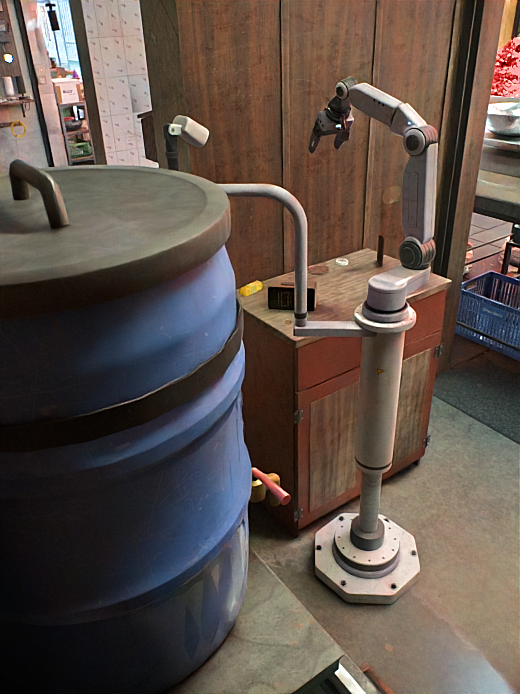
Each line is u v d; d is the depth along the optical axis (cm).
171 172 63.5
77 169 66.2
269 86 187.5
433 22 216.1
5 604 54.2
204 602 63.0
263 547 218.1
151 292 45.1
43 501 47.9
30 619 54.2
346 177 221.3
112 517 50.5
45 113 695.2
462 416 282.3
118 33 370.5
